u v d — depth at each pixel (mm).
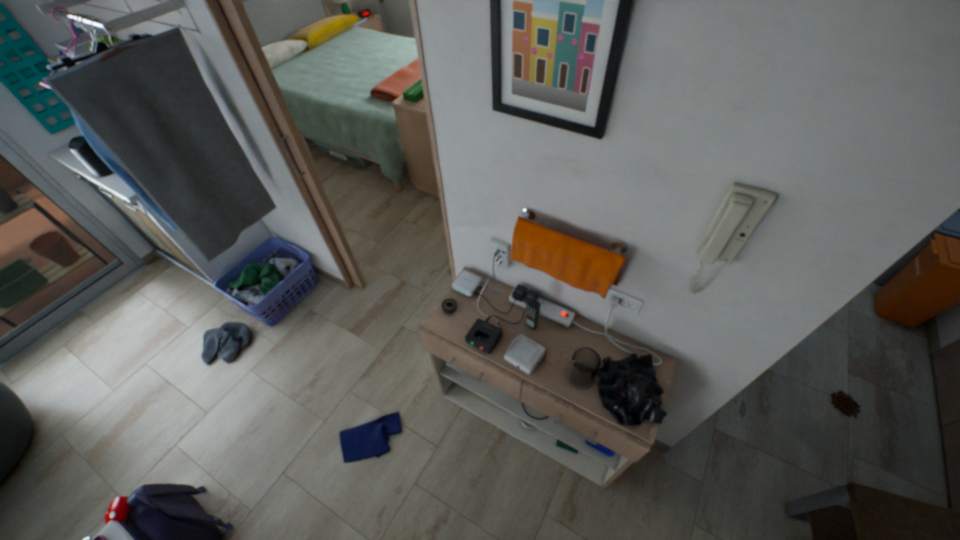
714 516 1757
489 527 1756
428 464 1929
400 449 1976
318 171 3463
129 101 1396
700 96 778
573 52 832
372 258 2795
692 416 1600
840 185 760
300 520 1790
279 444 2005
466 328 1485
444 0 906
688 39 722
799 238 873
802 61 661
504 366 1384
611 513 1777
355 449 1975
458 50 979
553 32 824
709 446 1945
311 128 3234
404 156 2995
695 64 744
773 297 1014
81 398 2185
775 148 774
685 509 1778
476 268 1648
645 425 1243
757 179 832
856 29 600
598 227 1152
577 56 834
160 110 1499
